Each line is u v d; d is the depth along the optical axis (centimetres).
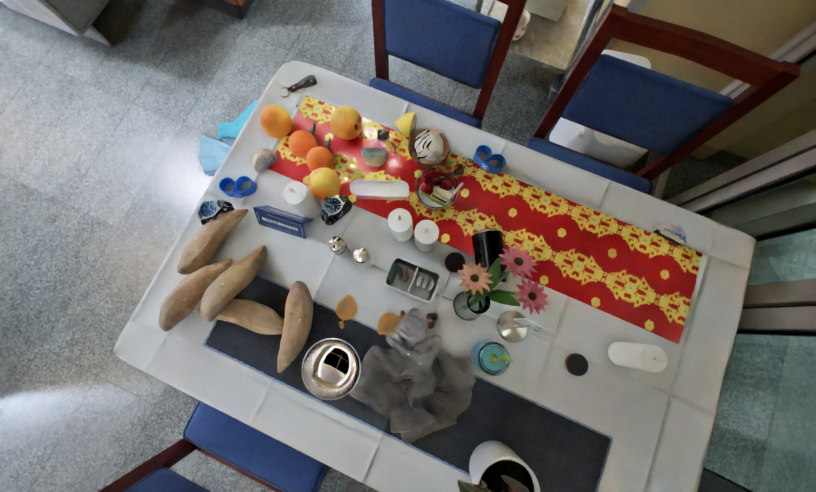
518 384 69.5
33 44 176.9
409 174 78.7
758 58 69.6
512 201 77.3
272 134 77.3
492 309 72.6
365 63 172.1
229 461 92.3
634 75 81.0
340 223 76.7
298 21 177.7
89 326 147.2
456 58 95.4
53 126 167.1
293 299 67.8
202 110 167.8
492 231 69.1
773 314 74.5
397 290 68.1
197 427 93.6
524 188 77.9
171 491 76.4
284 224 73.9
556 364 70.2
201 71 172.3
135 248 154.0
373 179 78.5
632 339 71.0
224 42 175.7
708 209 109.1
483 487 52.8
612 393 68.9
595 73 84.4
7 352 145.4
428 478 66.2
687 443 66.7
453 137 80.7
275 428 67.9
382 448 67.4
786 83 70.2
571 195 77.5
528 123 164.2
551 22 148.4
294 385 69.9
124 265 152.5
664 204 76.0
